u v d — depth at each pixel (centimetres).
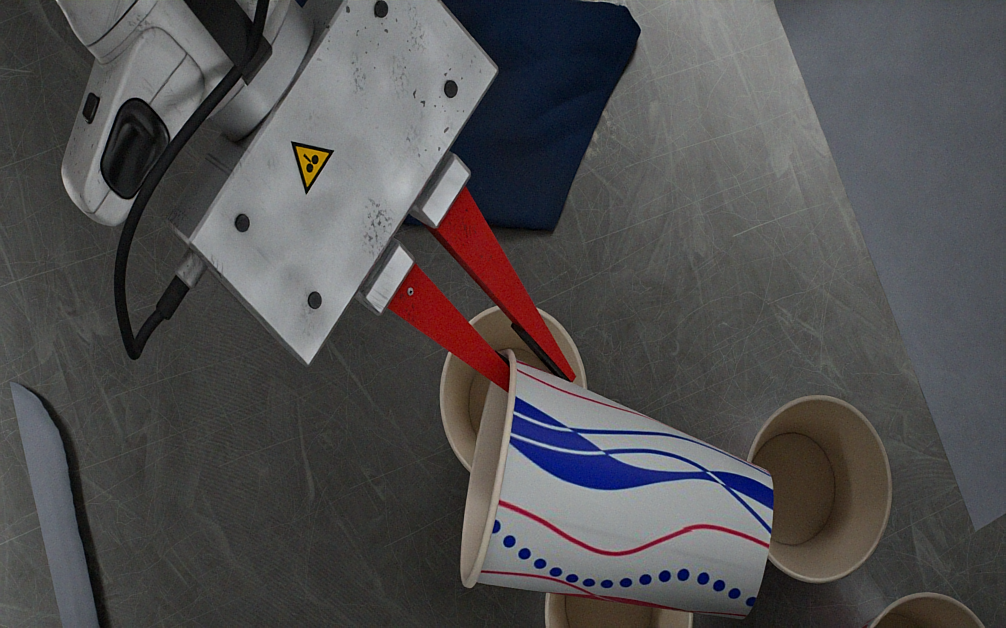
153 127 93.2
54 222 148.4
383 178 97.8
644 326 148.0
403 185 98.2
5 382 148.0
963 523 147.3
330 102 96.5
